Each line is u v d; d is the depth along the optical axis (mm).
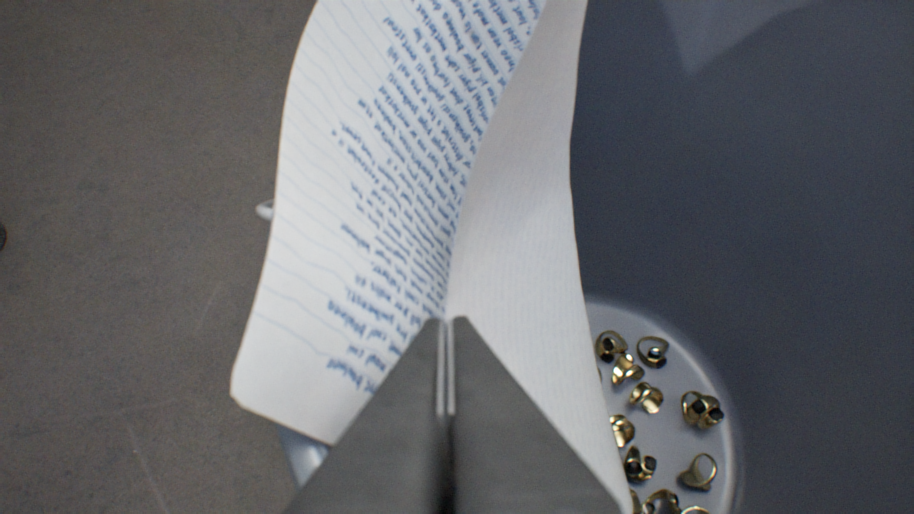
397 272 218
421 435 127
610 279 478
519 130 195
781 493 397
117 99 573
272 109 573
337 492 113
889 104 300
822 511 358
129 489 432
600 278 478
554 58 193
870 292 347
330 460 122
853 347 363
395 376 148
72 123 561
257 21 617
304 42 208
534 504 106
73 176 537
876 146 315
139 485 434
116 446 444
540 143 226
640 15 309
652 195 410
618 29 314
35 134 555
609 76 338
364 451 123
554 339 282
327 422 180
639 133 372
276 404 163
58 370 466
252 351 157
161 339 478
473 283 203
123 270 502
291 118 194
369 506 109
